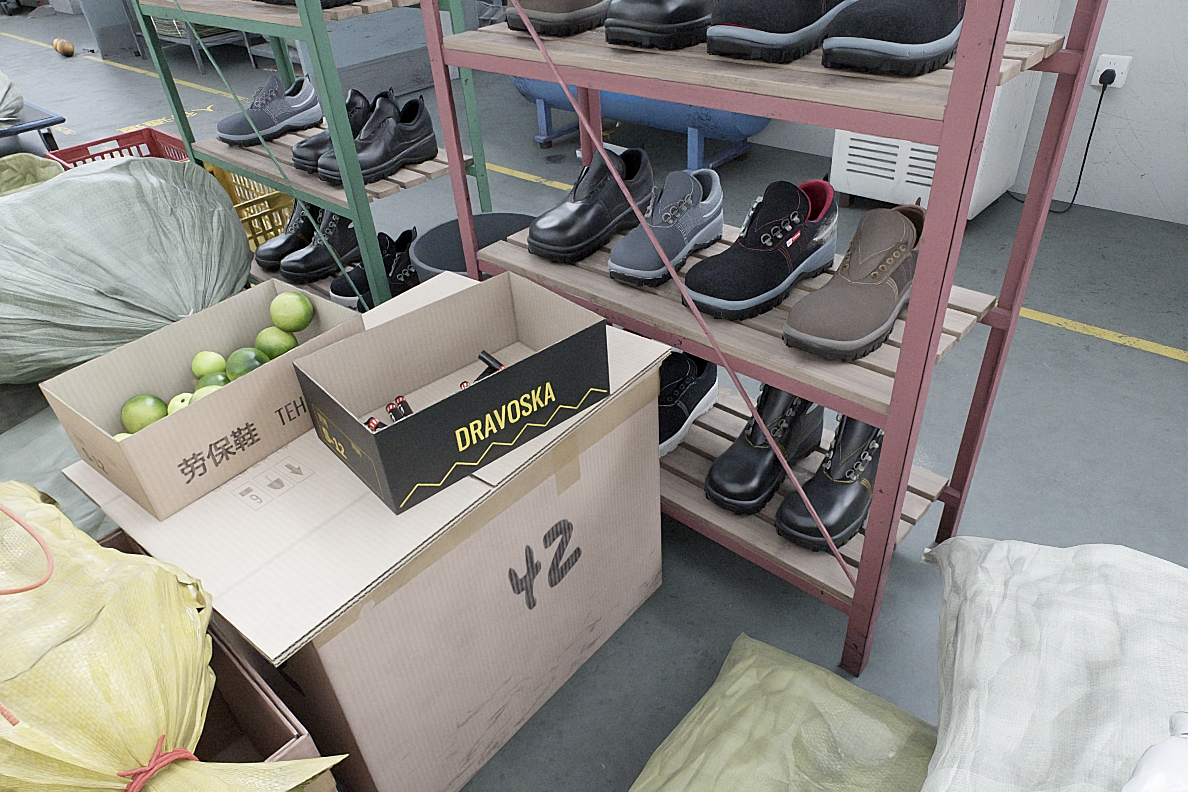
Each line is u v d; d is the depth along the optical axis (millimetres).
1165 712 578
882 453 1004
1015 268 1131
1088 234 2475
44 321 1375
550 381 952
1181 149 2403
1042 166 1045
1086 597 745
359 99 1850
